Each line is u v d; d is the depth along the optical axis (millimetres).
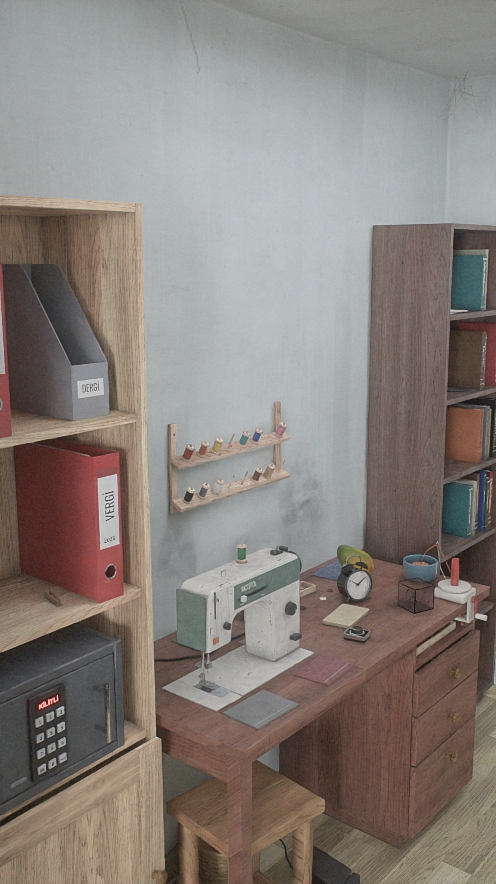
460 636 2818
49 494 1914
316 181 2796
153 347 2330
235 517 2688
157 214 2283
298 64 2655
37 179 1983
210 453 2505
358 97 2921
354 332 3077
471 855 2702
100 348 1835
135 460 1896
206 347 2493
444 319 2943
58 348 1777
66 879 1843
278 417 2768
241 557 2263
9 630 1726
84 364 1785
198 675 2187
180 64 2279
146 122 2214
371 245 3093
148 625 1959
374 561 3091
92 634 1926
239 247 2549
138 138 2200
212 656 2358
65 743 1793
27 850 1749
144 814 1997
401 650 2423
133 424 1882
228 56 2414
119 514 1868
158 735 2121
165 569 2471
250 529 2754
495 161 3326
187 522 2519
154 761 2001
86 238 1884
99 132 2103
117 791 1919
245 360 2635
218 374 2547
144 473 1891
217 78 2391
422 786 2686
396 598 2755
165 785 2587
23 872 1748
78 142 2059
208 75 2363
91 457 1798
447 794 2843
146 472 1895
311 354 2894
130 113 2170
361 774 2765
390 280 3048
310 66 2701
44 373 1821
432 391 3013
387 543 3225
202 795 2269
